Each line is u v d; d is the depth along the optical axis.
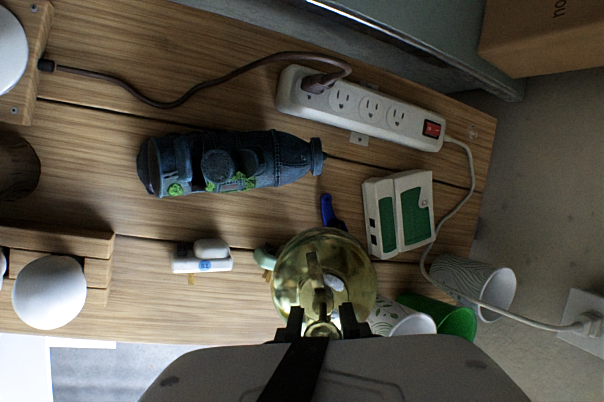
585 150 0.416
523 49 0.389
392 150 0.442
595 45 0.325
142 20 0.308
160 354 1.105
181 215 0.355
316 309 0.195
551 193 0.459
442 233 0.500
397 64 0.545
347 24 0.394
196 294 0.374
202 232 0.367
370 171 0.434
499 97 0.521
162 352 1.107
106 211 0.325
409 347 0.092
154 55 0.319
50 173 0.299
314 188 0.408
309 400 0.064
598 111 0.403
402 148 0.448
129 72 0.313
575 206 0.422
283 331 0.162
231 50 0.347
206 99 0.346
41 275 0.220
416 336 0.099
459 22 0.430
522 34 0.380
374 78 0.416
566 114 0.446
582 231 0.409
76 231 0.300
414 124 0.410
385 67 0.572
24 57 0.251
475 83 0.489
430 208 0.448
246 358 0.095
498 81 0.475
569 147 0.439
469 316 0.412
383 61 0.546
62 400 0.993
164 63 0.324
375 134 0.400
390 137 0.406
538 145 0.487
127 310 0.347
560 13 0.334
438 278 0.480
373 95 0.383
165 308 0.363
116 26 0.300
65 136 0.299
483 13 0.445
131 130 0.323
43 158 0.294
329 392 0.075
